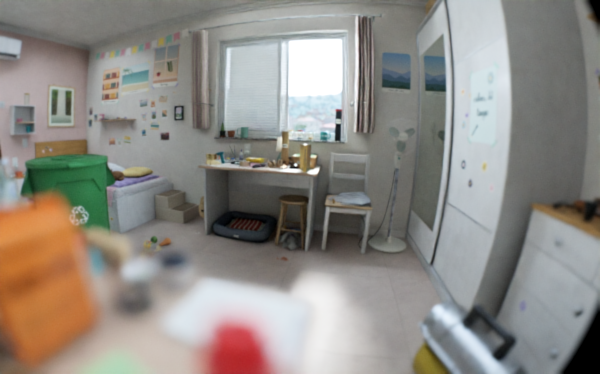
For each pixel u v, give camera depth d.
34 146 2.760
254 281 1.666
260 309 0.385
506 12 0.703
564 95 0.648
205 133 2.928
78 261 0.286
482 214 1.024
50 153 3.000
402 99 2.227
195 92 2.762
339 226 2.575
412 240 2.082
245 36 2.647
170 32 2.927
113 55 3.274
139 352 0.270
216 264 1.883
